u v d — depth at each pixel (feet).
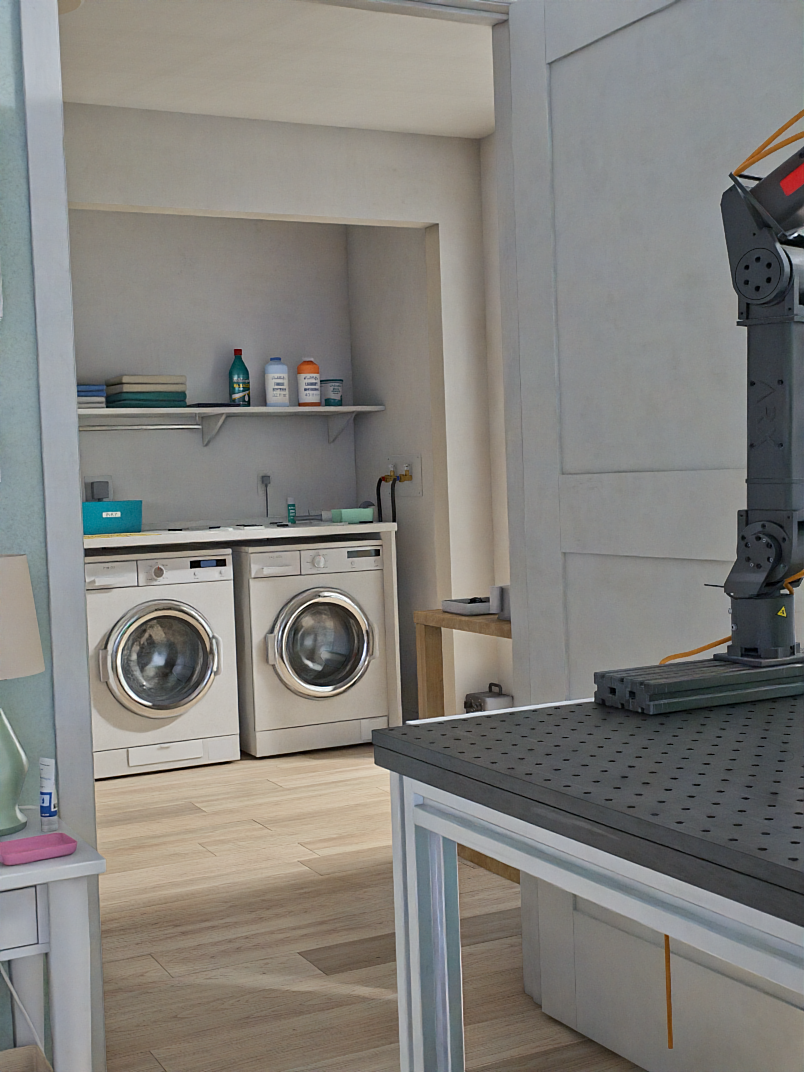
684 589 7.814
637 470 8.124
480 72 15.166
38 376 7.697
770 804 3.011
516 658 9.572
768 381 4.355
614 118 8.147
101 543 16.715
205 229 19.826
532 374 8.966
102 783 17.051
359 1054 8.778
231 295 20.021
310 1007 9.582
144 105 15.999
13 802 7.070
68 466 7.762
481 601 11.363
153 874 12.987
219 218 19.918
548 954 9.156
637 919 3.018
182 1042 9.073
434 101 16.265
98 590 17.062
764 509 4.389
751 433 4.407
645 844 2.924
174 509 19.700
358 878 12.606
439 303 18.021
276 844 13.883
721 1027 7.699
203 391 19.859
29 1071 7.403
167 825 14.828
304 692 18.177
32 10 7.628
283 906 11.863
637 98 7.956
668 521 7.860
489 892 12.043
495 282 18.003
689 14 7.542
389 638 18.760
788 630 4.429
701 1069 7.867
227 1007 9.641
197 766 17.855
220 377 19.970
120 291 19.289
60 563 7.753
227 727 17.854
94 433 19.163
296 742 18.300
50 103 7.681
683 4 7.580
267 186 16.853
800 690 4.391
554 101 8.656
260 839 14.099
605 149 8.235
